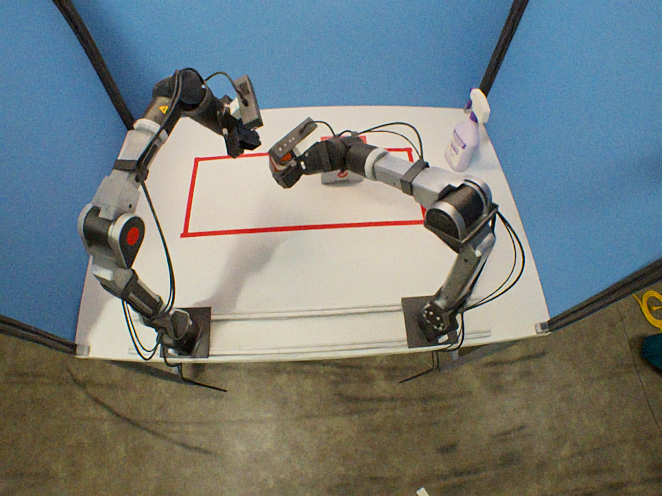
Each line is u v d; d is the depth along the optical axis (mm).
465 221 460
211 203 982
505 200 1015
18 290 593
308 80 1060
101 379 1577
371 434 1530
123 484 1349
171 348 713
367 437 1523
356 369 1666
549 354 1697
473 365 1678
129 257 456
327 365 1672
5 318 527
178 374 1424
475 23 863
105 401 1527
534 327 840
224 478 1412
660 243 487
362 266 907
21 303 599
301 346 793
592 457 1436
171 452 1447
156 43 851
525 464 1442
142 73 939
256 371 1648
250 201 987
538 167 867
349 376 1650
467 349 1715
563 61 681
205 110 541
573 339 1732
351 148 586
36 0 625
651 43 469
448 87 1102
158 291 861
